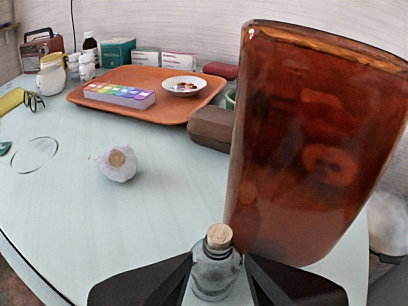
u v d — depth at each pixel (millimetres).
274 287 75
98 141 370
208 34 629
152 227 250
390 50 443
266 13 534
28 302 619
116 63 656
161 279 80
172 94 503
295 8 497
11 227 211
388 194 512
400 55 435
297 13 503
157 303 70
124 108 456
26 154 329
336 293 57
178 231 248
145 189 295
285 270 88
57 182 287
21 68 1103
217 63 621
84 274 190
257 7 533
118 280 71
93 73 561
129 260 213
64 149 348
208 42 643
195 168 332
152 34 689
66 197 268
